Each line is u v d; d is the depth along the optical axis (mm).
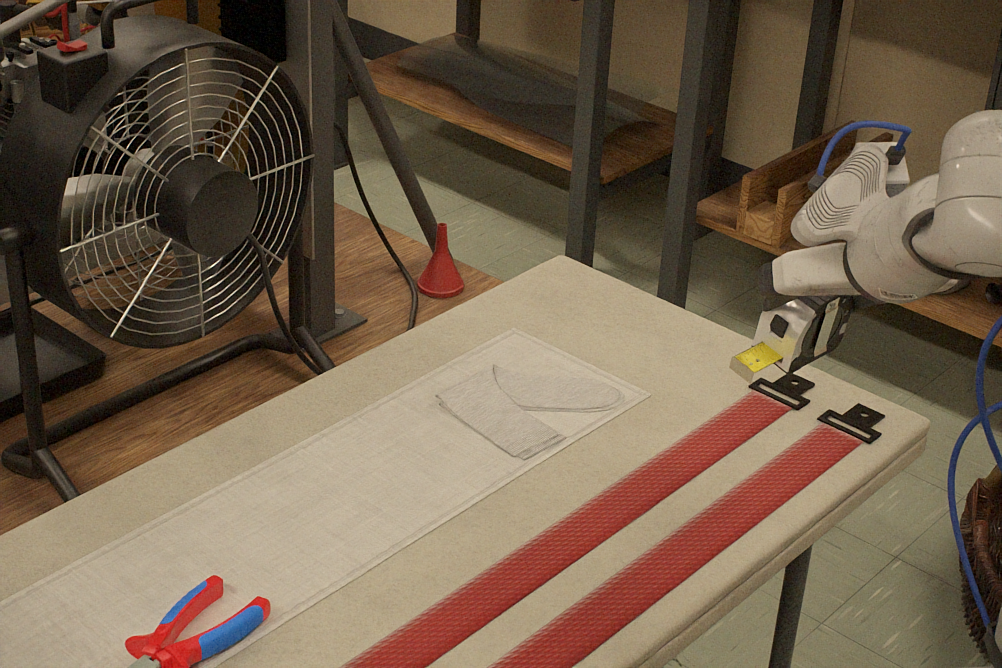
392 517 1446
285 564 1382
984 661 2416
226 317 1687
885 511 2732
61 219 1546
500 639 1314
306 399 1608
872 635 2456
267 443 1539
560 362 1688
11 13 1647
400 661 1284
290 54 1752
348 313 1987
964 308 2906
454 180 3784
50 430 1720
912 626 2478
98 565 1369
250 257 1733
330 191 1854
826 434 1593
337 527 1430
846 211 1157
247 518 1435
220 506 1448
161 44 1507
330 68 1778
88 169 1705
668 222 3165
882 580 2571
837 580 2566
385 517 1445
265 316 1981
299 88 1762
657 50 3743
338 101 3732
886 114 3391
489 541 1424
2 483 1663
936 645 2443
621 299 1814
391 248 2096
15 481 1667
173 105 1518
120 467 1696
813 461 1552
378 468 1510
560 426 1585
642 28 3749
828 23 3285
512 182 3789
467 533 1433
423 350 1699
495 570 1388
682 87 3020
